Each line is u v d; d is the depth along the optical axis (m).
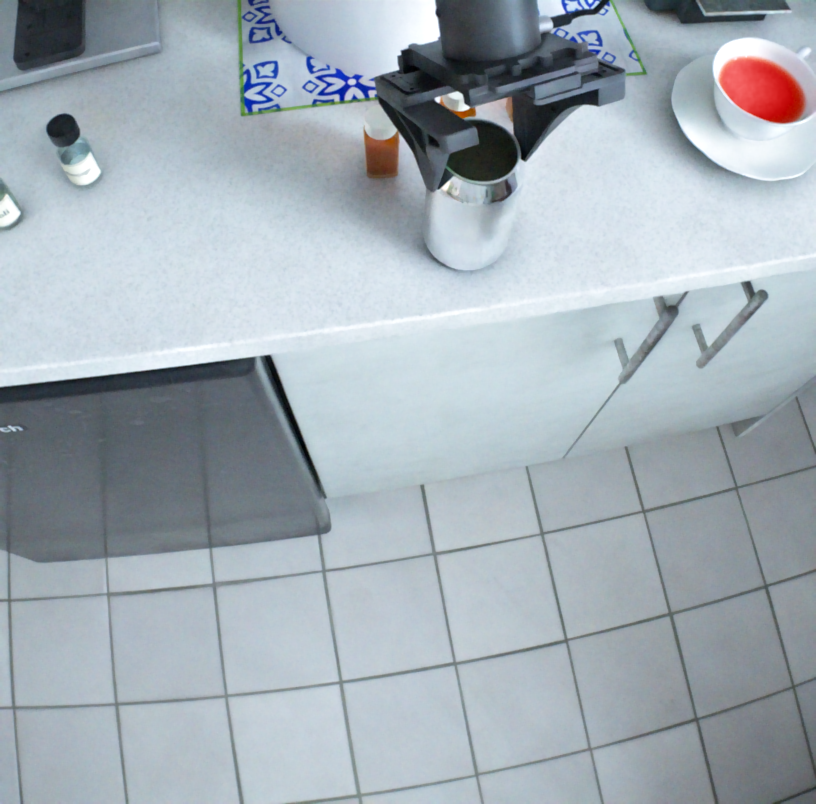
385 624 1.237
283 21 0.685
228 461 0.796
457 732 1.144
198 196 0.607
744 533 1.336
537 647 1.226
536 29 0.412
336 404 0.809
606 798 1.086
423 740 1.135
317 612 1.242
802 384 1.168
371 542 1.312
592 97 0.420
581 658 1.215
